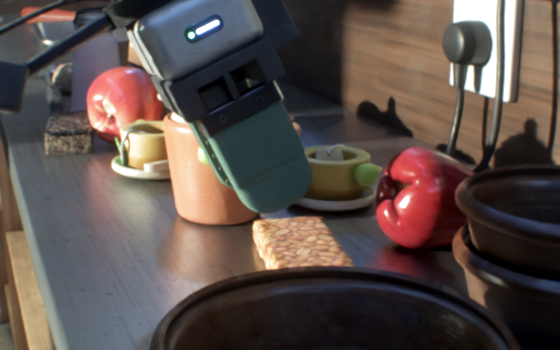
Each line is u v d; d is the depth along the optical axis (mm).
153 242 503
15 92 384
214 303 344
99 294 426
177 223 538
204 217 529
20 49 1414
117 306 413
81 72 819
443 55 725
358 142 763
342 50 915
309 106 927
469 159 702
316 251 453
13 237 1602
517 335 381
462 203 392
